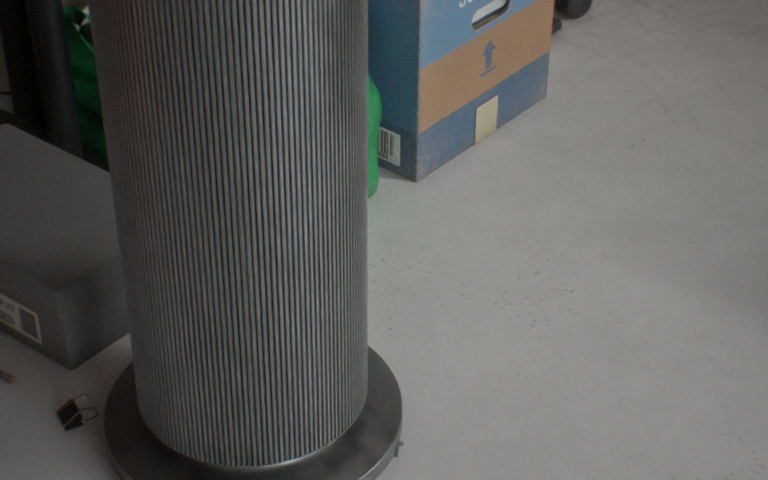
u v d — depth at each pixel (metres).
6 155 1.799
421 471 1.513
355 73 1.274
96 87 1.934
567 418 1.578
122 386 1.590
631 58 2.233
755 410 1.589
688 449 1.540
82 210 1.702
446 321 1.714
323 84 1.237
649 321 1.713
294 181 1.272
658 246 1.835
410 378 1.632
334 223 1.330
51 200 1.719
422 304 1.741
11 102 2.130
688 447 1.542
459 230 1.865
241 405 1.405
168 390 1.425
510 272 1.792
